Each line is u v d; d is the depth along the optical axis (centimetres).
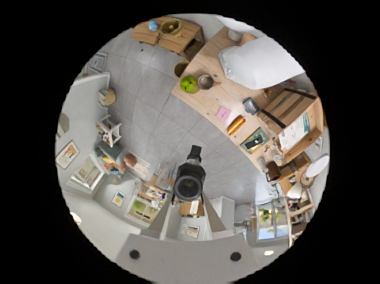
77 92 40.7
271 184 162.2
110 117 162.2
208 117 53.9
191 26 23.8
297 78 13.6
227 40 19.3
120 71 83.9
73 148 77.1
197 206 326.1
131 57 68.1
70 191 68.9
